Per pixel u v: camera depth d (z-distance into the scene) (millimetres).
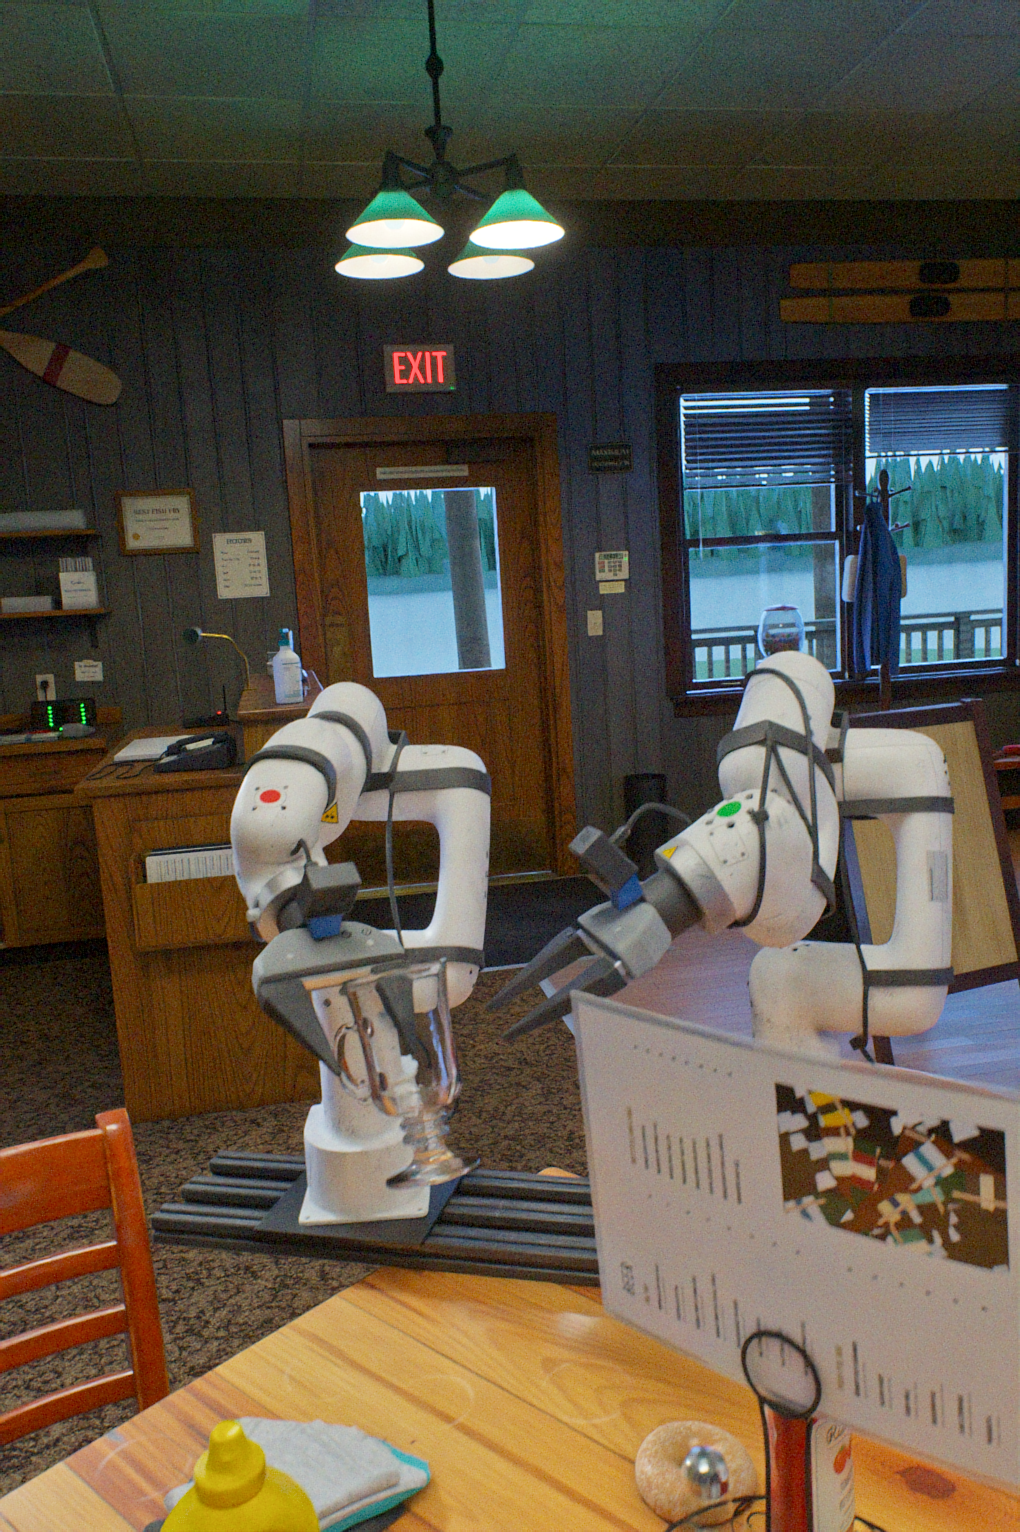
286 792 1034
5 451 5064
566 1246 1173
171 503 5212
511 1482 913
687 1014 3917
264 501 5297
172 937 3156
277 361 5232
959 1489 884
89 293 5049
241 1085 3379
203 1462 709
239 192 5049
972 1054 3487
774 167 5119
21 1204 1317
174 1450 968
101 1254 1339
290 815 1021
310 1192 1257
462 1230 1208
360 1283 1181
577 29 3726
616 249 5461
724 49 3931
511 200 3280
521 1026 859
